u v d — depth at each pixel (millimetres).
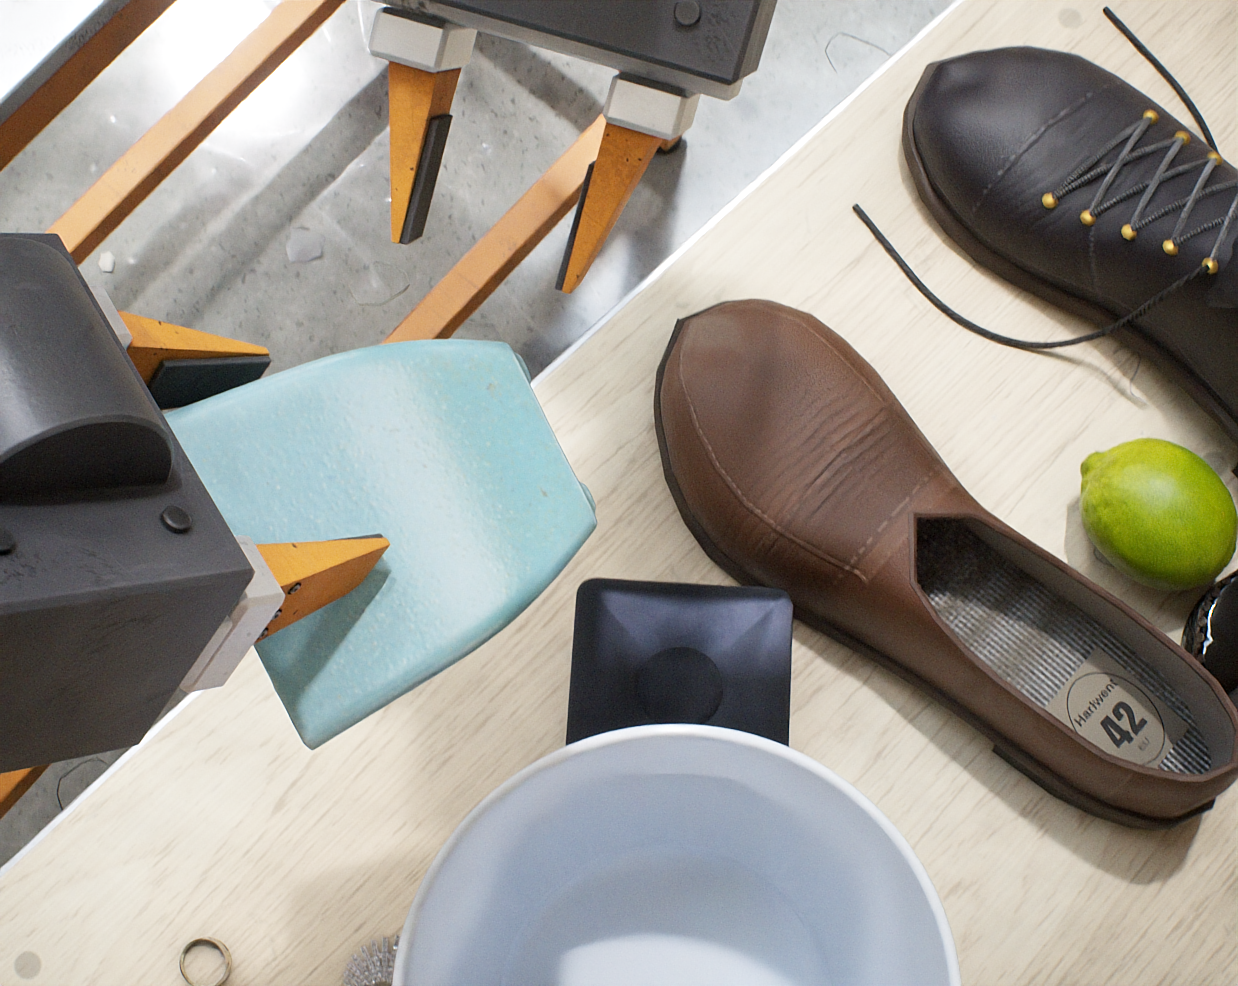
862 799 600
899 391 806
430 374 453
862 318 816
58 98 912
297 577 404
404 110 447
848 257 824
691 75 436
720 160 1822
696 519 779
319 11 1726
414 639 442
